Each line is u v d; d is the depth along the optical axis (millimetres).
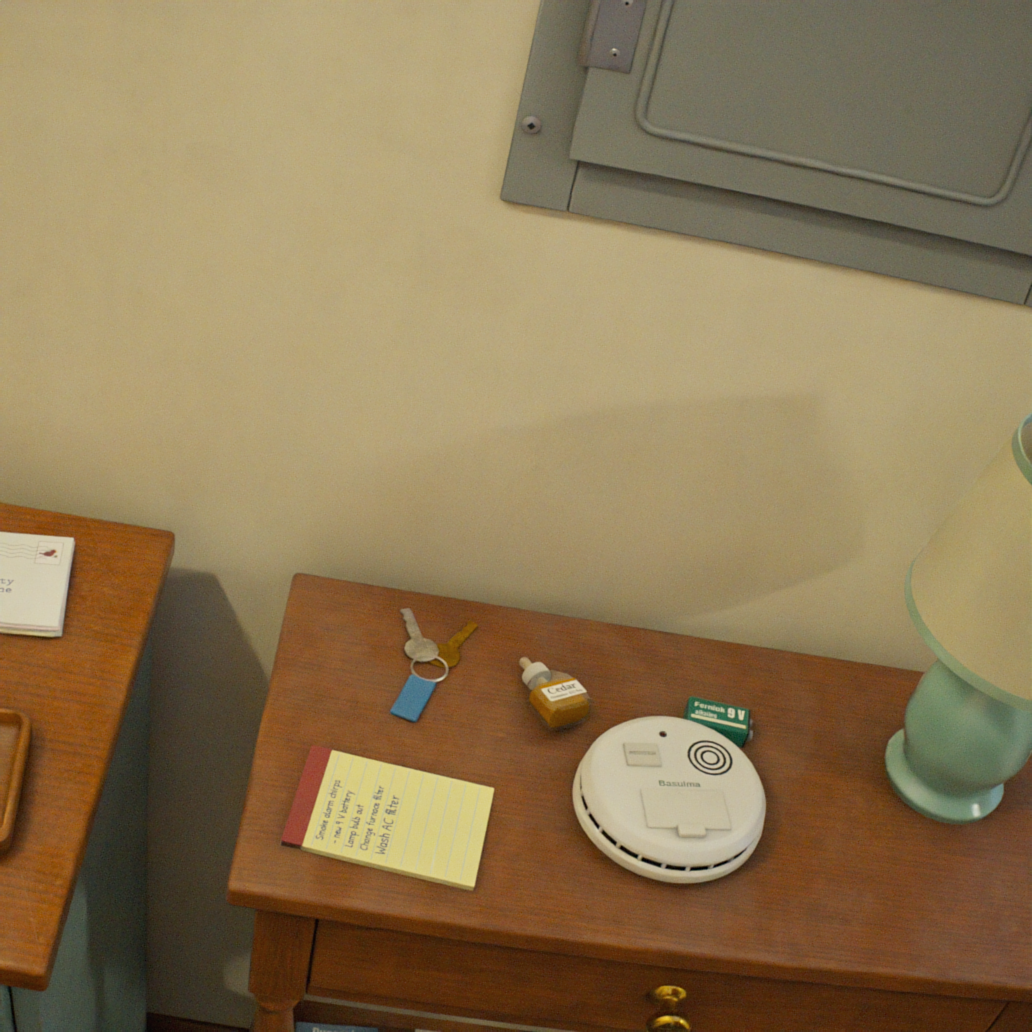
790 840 1046
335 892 947
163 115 953
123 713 1010
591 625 1177
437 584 1202
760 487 1128
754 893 1005
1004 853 1070
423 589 1206
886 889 1026
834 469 1115
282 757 1022
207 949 1540
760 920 989
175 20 911
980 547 944
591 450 1113
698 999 1026
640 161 947
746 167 946
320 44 920
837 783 1095
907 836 1067
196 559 1195
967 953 994
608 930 962
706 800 1010
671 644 1177
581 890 983
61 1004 998
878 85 905
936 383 1063
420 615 1151
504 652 1137
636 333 1048
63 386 1093
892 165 939
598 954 963
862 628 1215
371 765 1025
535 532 1164
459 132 956
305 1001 1507
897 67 896
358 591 1158
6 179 985
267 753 1022
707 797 1013
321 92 941
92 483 1150
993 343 1039
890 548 1161
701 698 1113
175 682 1285
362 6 903
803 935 985
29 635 1031
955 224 963
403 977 1020
